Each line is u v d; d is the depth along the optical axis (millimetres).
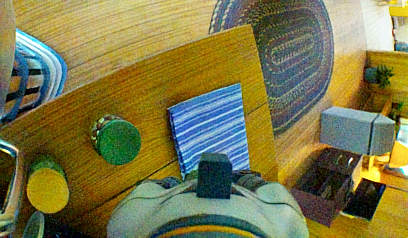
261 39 1563
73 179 325
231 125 479
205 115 436
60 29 862
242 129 498
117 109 351
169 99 400
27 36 682
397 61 2776
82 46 939
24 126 270
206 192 98
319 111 2261
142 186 125
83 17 911
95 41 969
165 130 406
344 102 2715
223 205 92
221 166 98
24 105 482
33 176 218
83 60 955
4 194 257
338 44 2402
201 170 98
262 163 580
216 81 451
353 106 2998
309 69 2006
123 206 112
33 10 765
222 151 477
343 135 2092
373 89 3411
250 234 68
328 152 2403
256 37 1531
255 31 1517
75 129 317
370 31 3409
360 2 2967
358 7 2888
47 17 813
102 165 350
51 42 851
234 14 1389
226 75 463
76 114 315
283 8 1667
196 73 422
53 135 299
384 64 2842
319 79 2153
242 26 468
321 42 2102
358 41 2913
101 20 963
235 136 489
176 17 1178
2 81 90
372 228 1694
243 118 494
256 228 74
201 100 423
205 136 444
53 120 296
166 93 395
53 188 233
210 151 458
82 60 952
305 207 2117
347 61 2642
